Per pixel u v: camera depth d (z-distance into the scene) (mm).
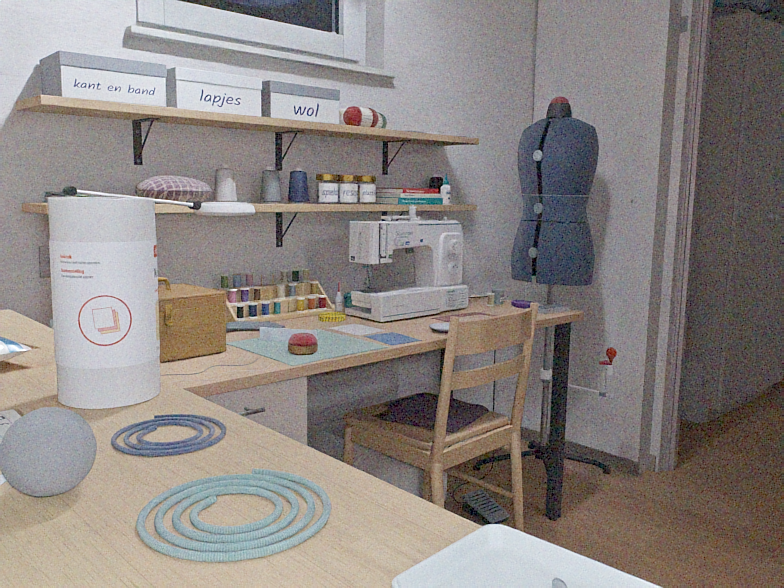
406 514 534
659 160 2711
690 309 3592
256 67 2148
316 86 2309
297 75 2253
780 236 3837
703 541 2349
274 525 501
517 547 470
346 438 2153
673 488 2771
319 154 2348
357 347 1770
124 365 777
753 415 3718
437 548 484
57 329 773
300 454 652
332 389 2505
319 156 2349
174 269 2040
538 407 3222
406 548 484
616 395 2926
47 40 1740
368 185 2354
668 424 2924
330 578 444
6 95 1692
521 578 443
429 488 2475
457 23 2729
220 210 1743
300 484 585
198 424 729
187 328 1611
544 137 2846
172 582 437
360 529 510
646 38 2704
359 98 2438
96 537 491
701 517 2524
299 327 2023
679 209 2788
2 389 842
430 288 2269
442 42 2685
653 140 2718
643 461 2912
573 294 3036
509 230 3104
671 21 2651
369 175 2509
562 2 2956
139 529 493
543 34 3037
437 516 532
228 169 2011
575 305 3034
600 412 2988
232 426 725
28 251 1765
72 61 1621
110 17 1837
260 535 491
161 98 1766
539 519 2486
